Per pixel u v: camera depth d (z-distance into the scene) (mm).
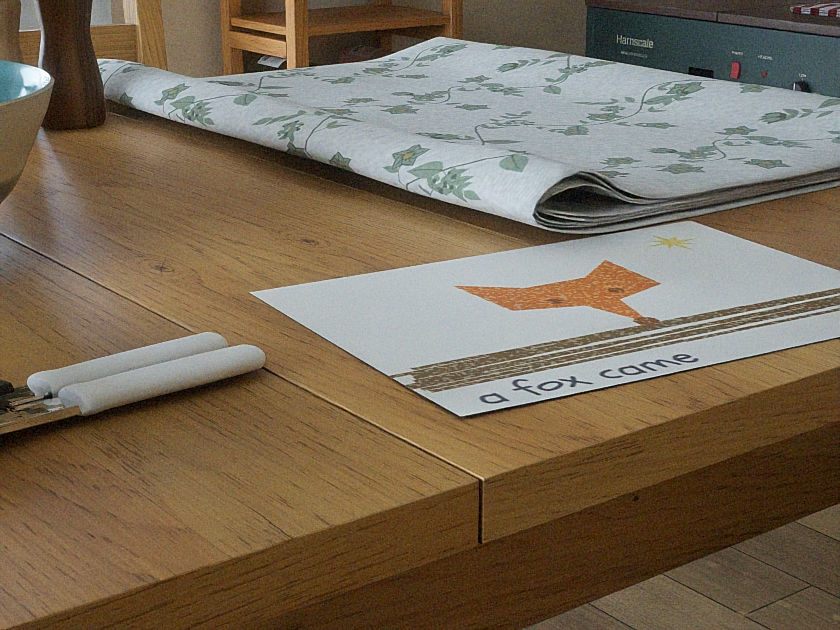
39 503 541
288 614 611
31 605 469
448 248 876
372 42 3073
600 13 2982
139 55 1718
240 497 546
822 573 2100
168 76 1264
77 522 526
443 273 823
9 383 619
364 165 997
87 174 1068
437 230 916
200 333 694
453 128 1183
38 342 714
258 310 762
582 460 593
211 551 505
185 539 513
